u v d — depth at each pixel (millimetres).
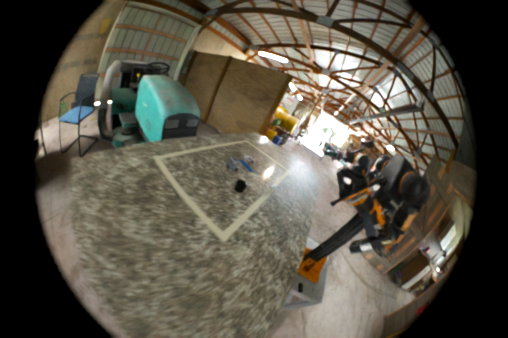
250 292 245
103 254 120
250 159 861
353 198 281
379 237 195
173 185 419
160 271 192
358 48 2350
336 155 538
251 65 2222
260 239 409
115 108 1026
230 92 2580
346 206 2884
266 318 187
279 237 447
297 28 2580
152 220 282
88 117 1012
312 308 684
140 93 930
